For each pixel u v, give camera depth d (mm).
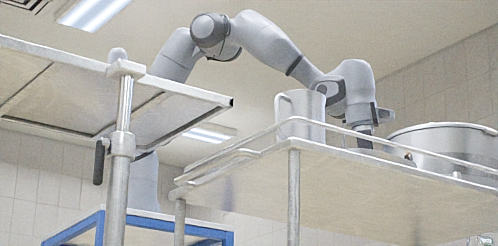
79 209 8488
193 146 8621
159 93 1934
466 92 6258
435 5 5943
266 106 7641
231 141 8465
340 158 1992
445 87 6439
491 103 6046
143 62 6886
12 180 8209
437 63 6559
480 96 6141
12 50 1740
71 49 6706
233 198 2298
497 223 2455
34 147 8411
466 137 2345
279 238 7707
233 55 2800
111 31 6415
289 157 1943
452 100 6353
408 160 2185
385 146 2476
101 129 2146
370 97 2530
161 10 6105
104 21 6128
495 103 6016
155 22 6270
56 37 6527
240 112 7783
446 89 6428
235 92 7379
